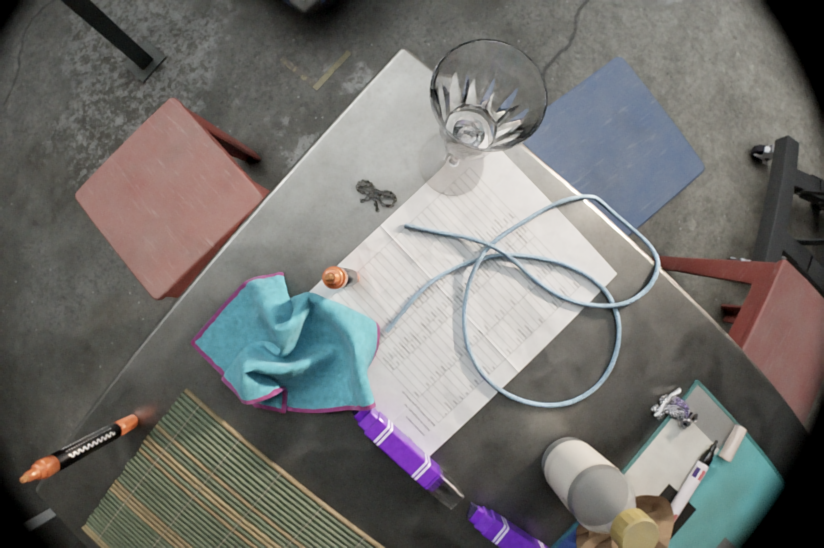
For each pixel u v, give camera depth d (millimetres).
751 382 401
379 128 417
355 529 394
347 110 418
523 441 400
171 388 404
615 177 700
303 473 400
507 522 386
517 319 406
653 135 704
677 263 1016
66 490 399
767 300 689
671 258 1052
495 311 406
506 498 397
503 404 402
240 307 405
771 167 1054
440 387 403
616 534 263
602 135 704
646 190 699
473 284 407
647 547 253
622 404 401
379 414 390
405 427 401
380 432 379
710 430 395
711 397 397
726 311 1128
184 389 404
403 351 405
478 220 411
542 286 403
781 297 688
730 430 395
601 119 706
